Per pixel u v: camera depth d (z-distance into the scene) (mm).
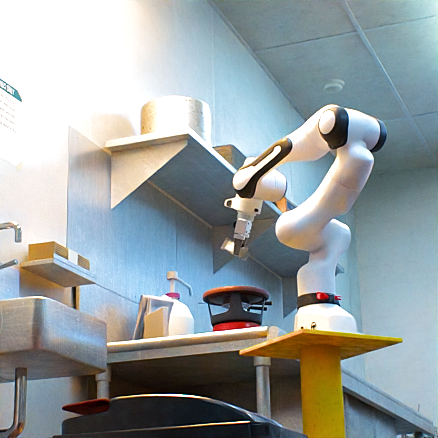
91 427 1956
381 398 4477
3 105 3327
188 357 3415
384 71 6045
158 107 4063
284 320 5738
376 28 5559
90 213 3778
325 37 5642
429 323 7236
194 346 3377
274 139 6019
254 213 3512
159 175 4227
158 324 3557
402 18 5472
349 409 4201
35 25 3590
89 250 3734
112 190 3935
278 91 6221
